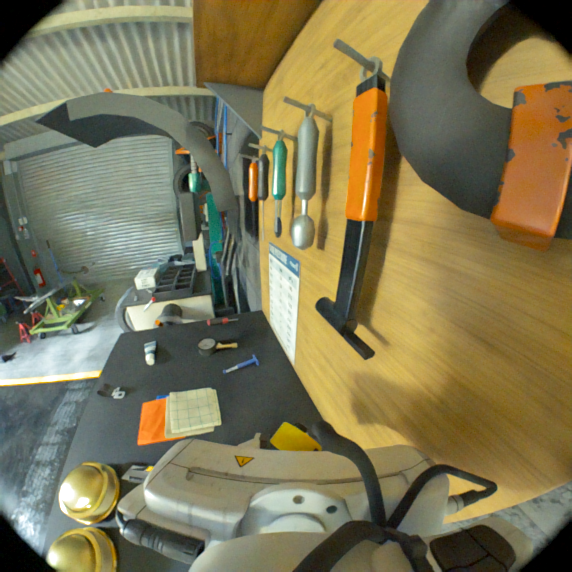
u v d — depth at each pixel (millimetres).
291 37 194
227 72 287
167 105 2042
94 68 978
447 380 112
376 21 83
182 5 698
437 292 118
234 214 617
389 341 168
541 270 56
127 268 3132
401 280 148
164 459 91
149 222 3001
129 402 313
